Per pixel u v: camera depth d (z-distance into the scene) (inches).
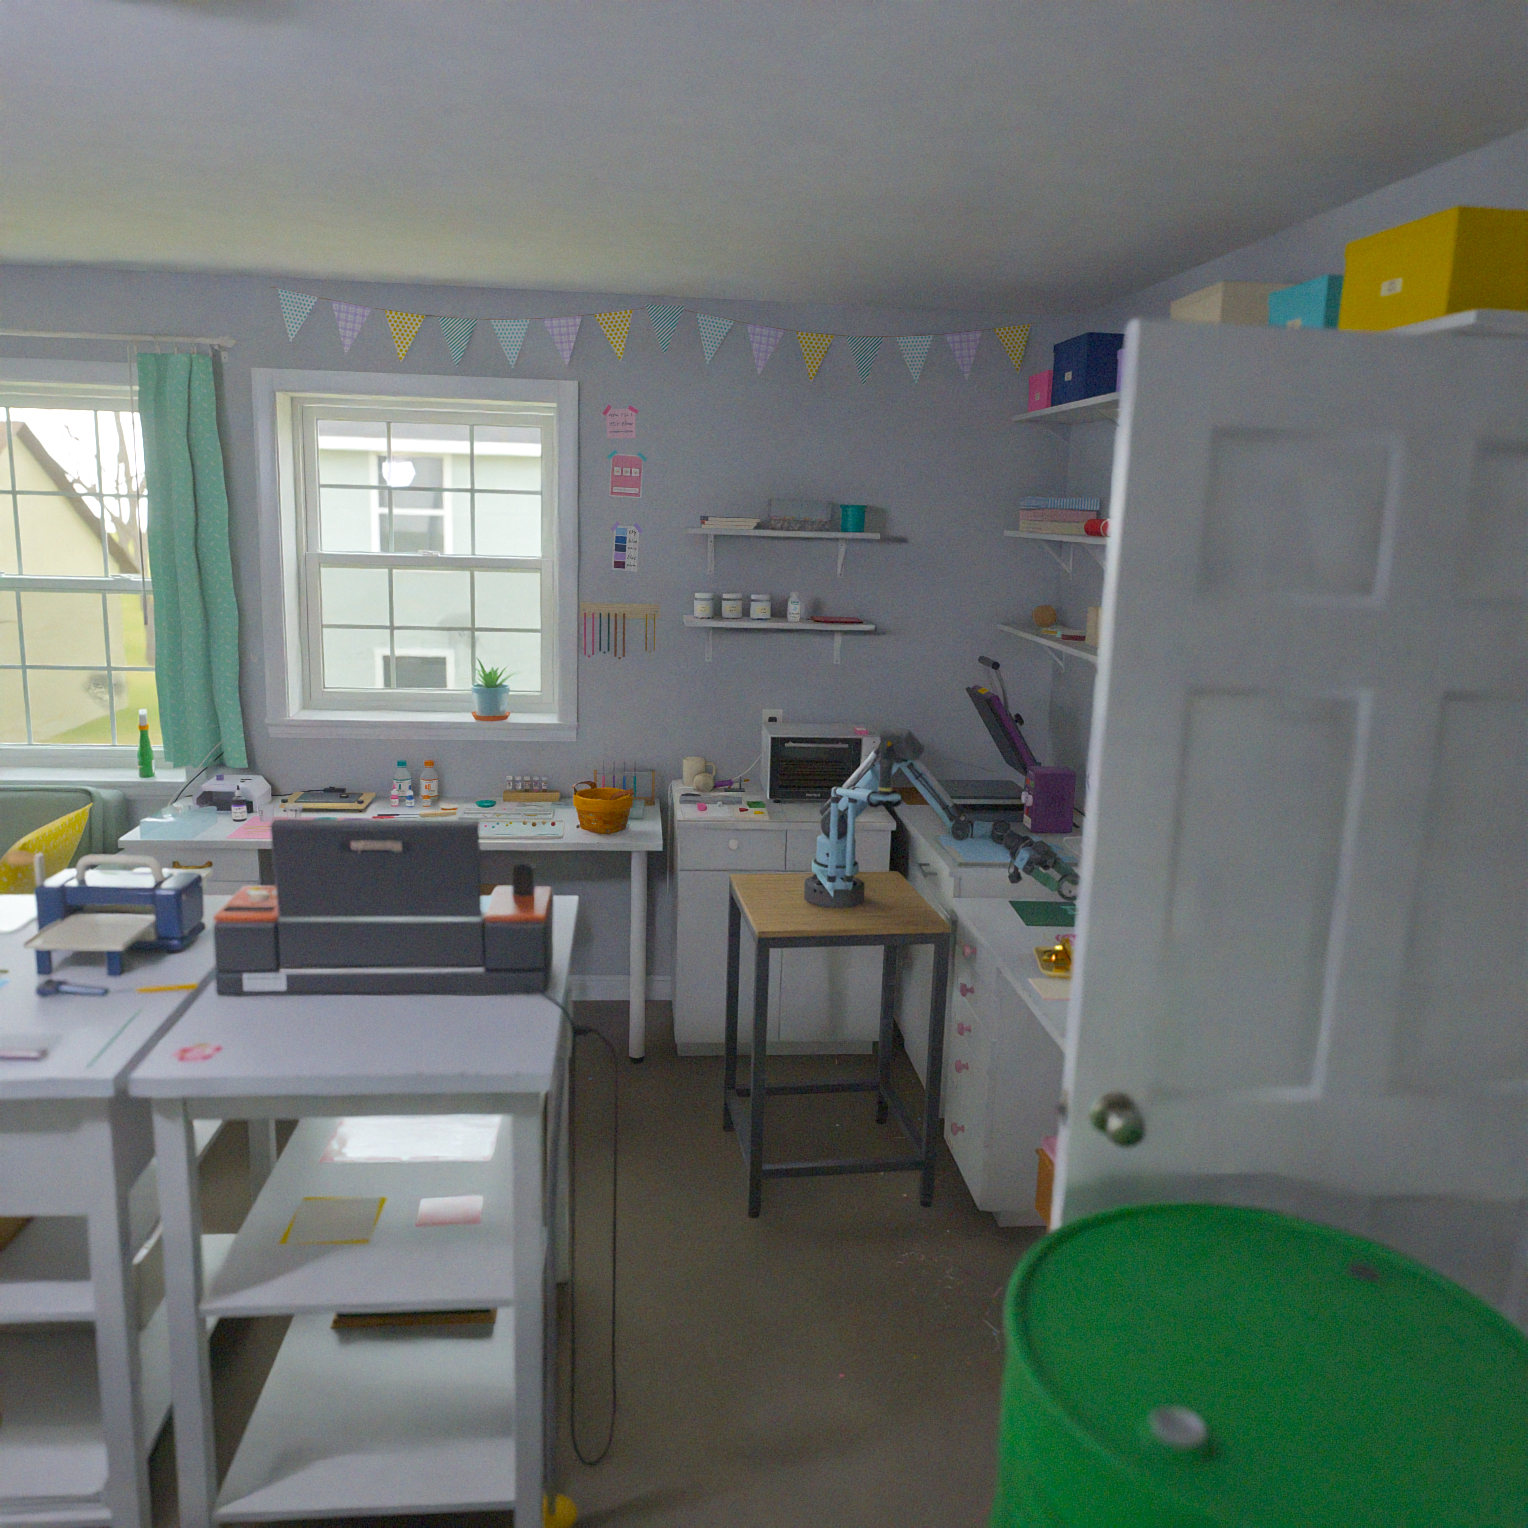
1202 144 90.38
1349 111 82.13
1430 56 72.09
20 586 170.89
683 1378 103.80
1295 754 68.17
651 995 182.41
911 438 170.67
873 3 67.08
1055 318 169.30
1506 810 70.48
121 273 157.60
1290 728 67.83
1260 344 63.35
